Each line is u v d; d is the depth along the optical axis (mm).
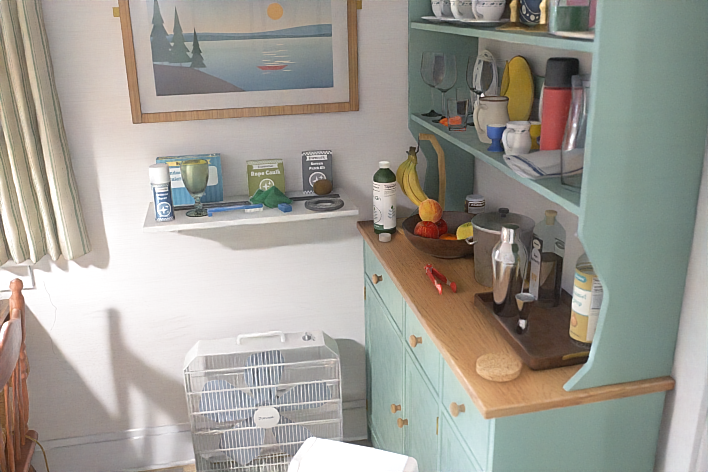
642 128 1174
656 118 1173
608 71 1126
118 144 2130
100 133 2108
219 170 2160
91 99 2070
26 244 2088
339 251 2408
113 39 2029
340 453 1744
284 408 2342
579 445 1358
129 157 2150
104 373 2367
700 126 1198
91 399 2388
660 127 1181
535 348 1476
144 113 2102
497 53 2083
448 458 1621
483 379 1376
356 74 2199
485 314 1630
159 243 2261
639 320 1307
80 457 2432
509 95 1967
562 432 1337
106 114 2094
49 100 1919
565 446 1351
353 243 2409
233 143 2207
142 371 2395
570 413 1326
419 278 1875
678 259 1281
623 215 1223
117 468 2479
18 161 1960
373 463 1704
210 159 2144
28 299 2226
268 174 2214
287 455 2407
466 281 1849
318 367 2308
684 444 1320
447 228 2070
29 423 2367
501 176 2140
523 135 1573
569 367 1412
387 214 2189
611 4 1089
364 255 2386
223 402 2347
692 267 1286
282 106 2182
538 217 1912
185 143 2174
